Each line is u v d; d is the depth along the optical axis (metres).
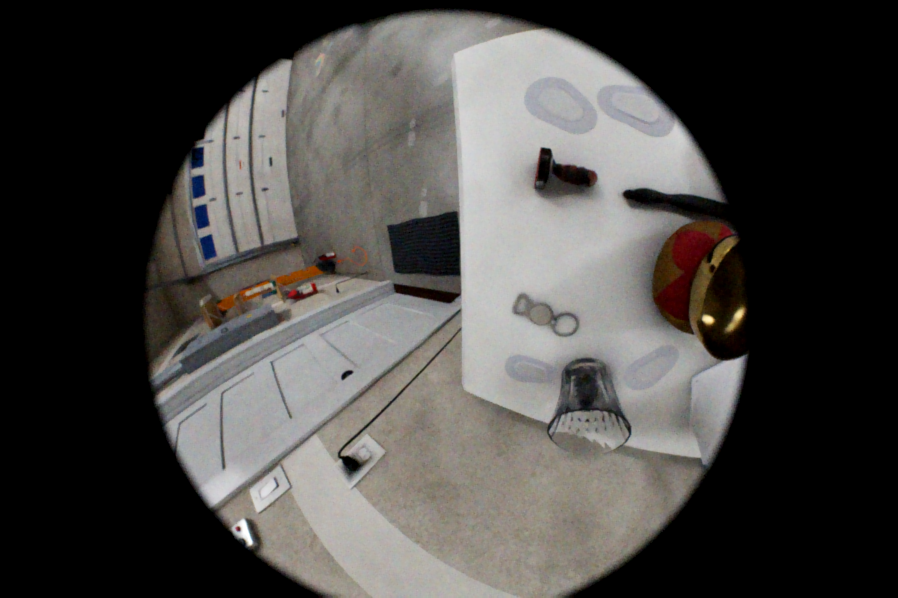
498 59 0.077
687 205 0.055
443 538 0.181
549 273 0.174
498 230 0.185
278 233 2.528
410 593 0.084
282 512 0.162
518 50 0.061
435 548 0.164
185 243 1.013
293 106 1.335
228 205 1.493
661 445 0.134
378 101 0.831
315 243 2.443
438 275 1.302
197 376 0.417
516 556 0.135
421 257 1.324
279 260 2.728
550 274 0.174
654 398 0.136
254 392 0.560
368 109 0.906
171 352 0.561
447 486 0.273
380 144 1.037
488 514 0.216
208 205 1.175
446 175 0.928
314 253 2.627
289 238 2.754
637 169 0.078
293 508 0.180
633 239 0.109
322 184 1.686
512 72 0.083
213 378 0.501
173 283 0.690
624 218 0.107
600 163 0.097
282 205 2.405
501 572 0.114
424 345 0.727
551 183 0.132
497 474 0.286
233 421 0.394
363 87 0.793
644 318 0.126
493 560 0.136
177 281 0.783
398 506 0.235
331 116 1.110
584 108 0.075
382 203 1.304
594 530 0.131
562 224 0.145
